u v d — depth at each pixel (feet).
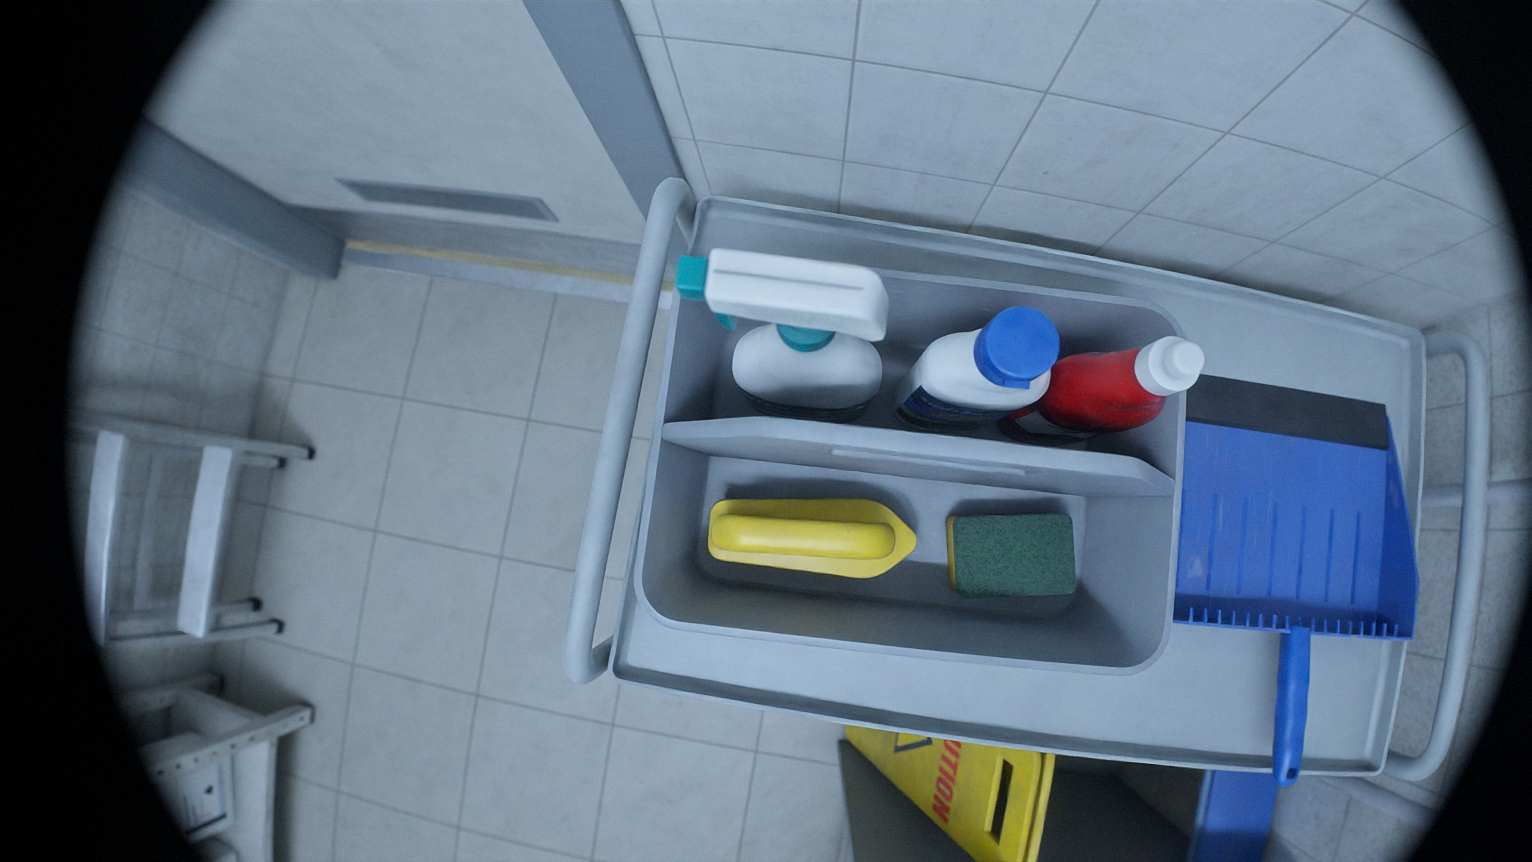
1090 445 1.757
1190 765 1.613
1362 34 1.084
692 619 1.375
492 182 3.261
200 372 3.925
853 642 1.346
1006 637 1.496
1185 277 1.760
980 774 2.646
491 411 4.456
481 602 4.311
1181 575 1.723
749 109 1.840
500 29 2.005
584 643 1.479
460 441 4.434
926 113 1.723
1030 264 1.832
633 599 1.732
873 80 1.621
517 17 1.937
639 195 2.461
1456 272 1.848
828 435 1.090
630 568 1.684
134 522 3.495
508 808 4.155
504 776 4.180
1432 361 2.271
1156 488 1.244
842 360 1.254
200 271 3.775
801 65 1.607
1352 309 2.348
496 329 4.521
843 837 4.007
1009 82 1.533
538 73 2.244
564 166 2.979
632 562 1.693
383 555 4.349
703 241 1.843
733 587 1.699
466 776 4.179
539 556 4.344
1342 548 1.725
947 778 2.884
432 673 4.258
